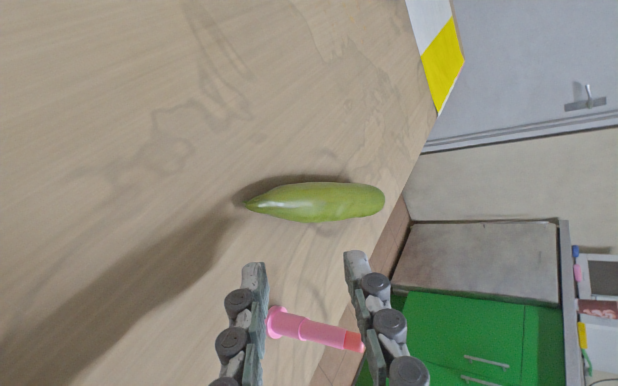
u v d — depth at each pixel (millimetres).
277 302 263
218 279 222
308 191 257
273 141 273
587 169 1671
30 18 154
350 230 355
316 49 331
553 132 1640
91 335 163
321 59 337
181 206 205
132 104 187
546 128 1649
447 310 1722
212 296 217
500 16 1526
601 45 1415
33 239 148
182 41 214
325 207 267
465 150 1925
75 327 158
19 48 150
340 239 339
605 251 1869
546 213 1908
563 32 1451
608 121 1506
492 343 1492
